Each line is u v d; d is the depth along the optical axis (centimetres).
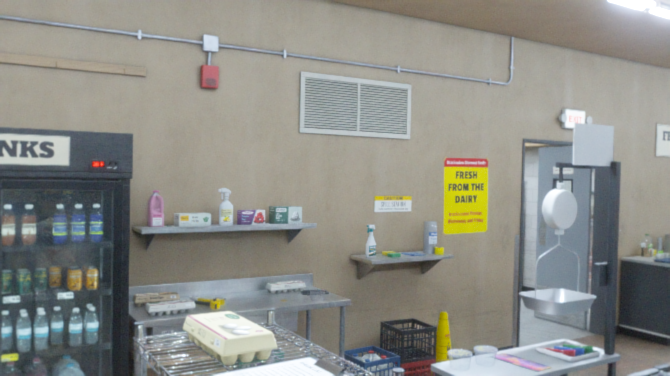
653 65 726.2
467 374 281.1
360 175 509.3
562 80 639.7
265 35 460.6
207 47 432.5
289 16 470.6
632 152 708.3
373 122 513.8
